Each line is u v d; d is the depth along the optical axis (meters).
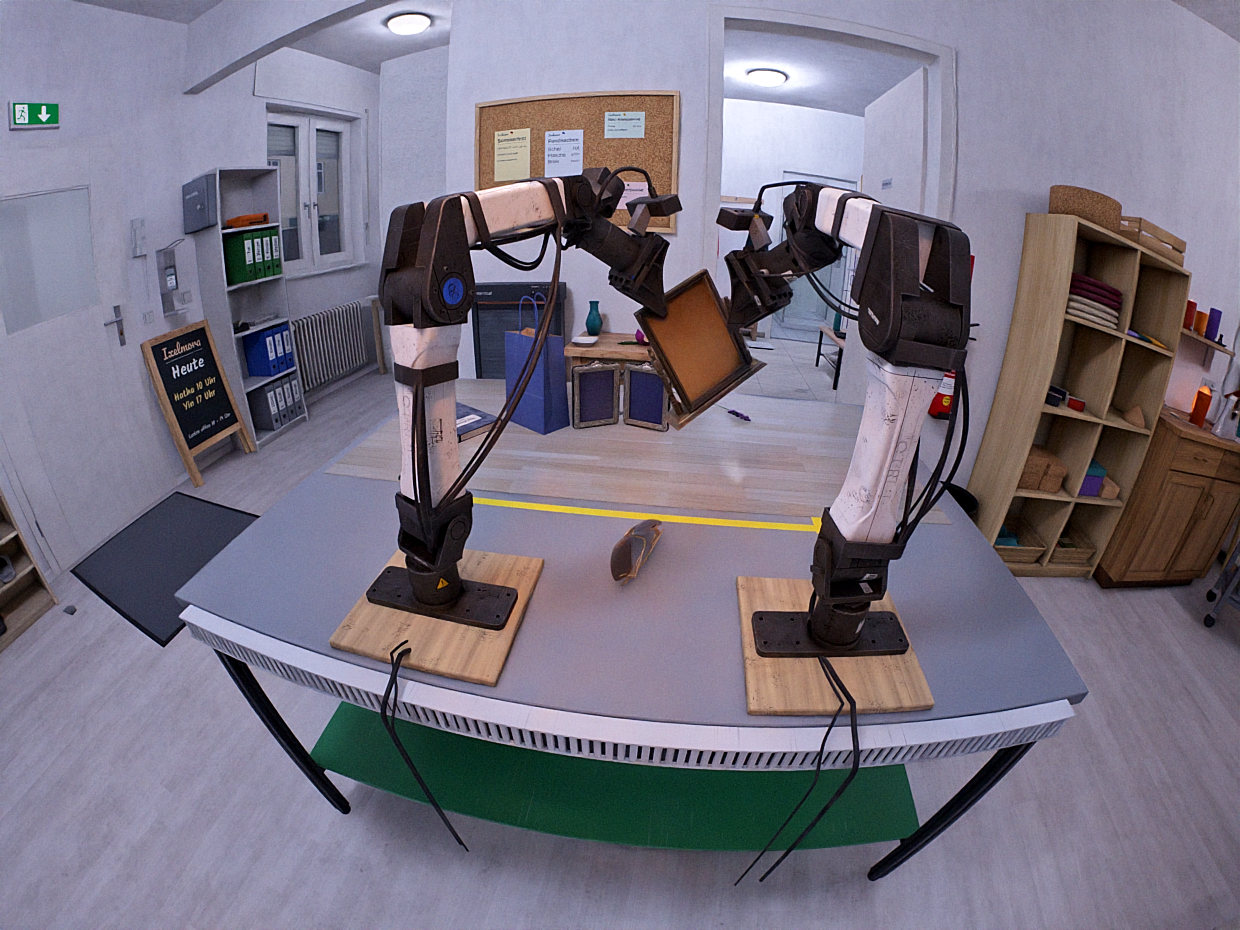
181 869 0.580
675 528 0.777
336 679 0.472
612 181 0.639
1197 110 0.763
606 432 1.111
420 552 0.555
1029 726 0.386
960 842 0.778
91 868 0.448
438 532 0.523
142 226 1.642
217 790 0.822
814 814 0.765
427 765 0.858
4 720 0.629
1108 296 1.130
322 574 0.631
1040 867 0.627
